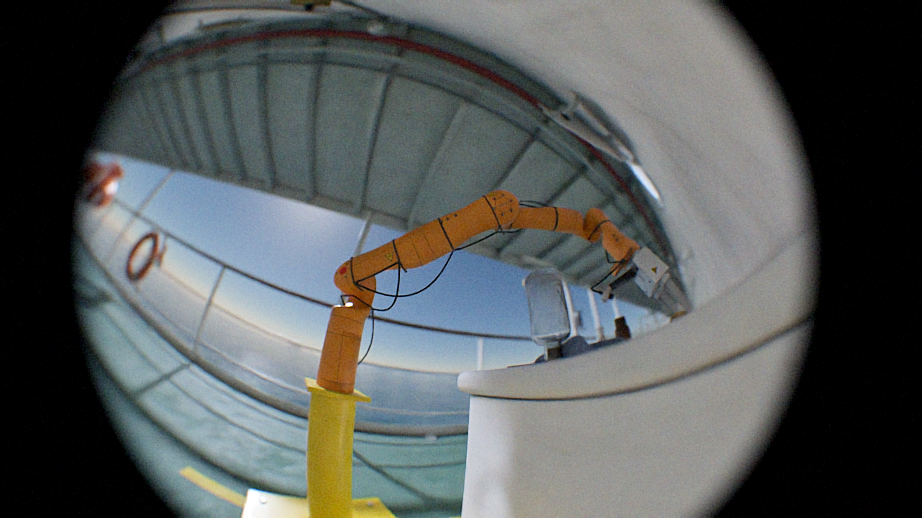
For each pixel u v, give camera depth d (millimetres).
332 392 288
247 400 684
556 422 128
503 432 181
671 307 248
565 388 132
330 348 357
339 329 385
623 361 93
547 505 68
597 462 67
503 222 450
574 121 706
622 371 90
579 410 114
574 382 126
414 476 546
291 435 582
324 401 281
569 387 129
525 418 165
